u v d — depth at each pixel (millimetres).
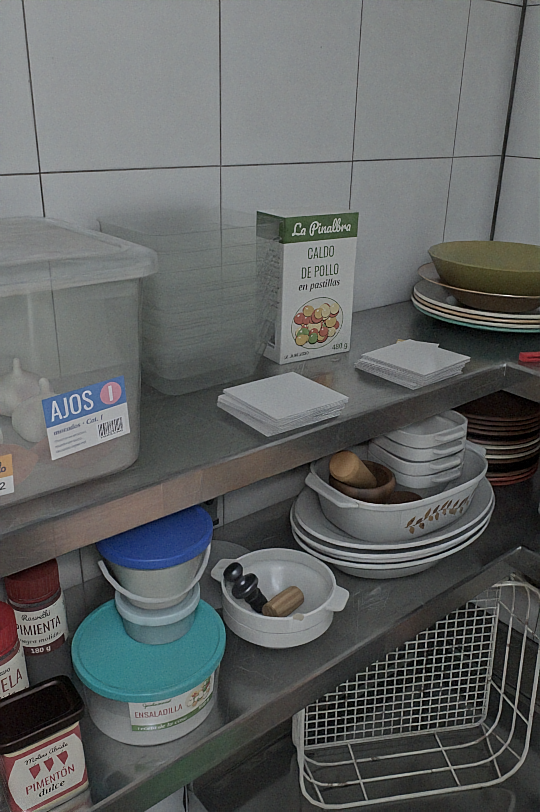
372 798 1088
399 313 982
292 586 758
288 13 761
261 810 1065
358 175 904
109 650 633
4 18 588
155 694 586
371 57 854
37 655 645
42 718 537
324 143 851
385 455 862
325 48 807
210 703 650
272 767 1135
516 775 1132
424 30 895
